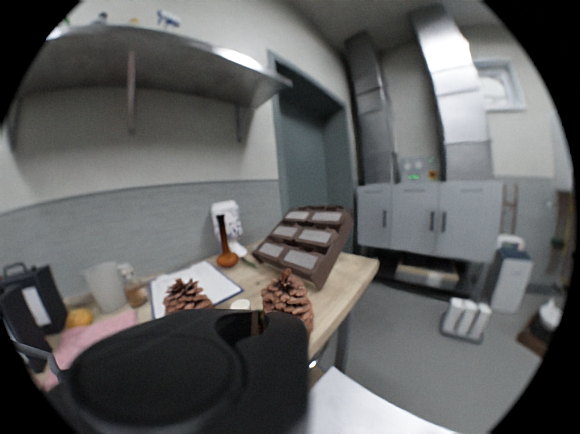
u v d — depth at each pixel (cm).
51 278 18.1
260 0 66.3
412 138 146.7
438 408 37.2
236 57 38.4
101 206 37.2
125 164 41.5
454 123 87.8
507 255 70.8
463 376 45.5
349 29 113.4
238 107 68.9
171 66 35.6
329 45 129.9
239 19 60.4
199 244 62.2
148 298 34.8
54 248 25.8
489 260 76.3
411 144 149.2
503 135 74.2
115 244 40.8
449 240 101.1
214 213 57.4
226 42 59.0
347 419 11.6
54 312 15.6
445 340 75.1
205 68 40.9
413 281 130.4
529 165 58.7
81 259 32.5
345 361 54.8
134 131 41.6
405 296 135.0
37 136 17.8
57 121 22.2
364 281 37.7
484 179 79.6
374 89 129.0
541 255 53.7
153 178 48.7
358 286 35.5
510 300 63.3
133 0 23.0
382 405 12.1
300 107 145.1
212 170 64.1
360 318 121.4
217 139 64.2
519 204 73.6
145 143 45.2
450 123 90.2
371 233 154.6
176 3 36.3
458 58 64.3
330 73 129.7
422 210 115.4
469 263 115.5
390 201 135.4
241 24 62.0
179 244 56.6
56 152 24.3
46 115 18.5
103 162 36.3
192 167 58.2
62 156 26.0
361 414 11.7
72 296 29.0
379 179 149.2
